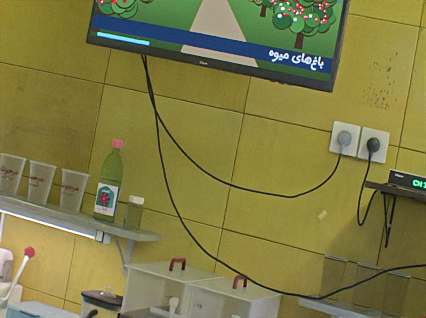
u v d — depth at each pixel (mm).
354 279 2750
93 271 3045
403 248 2706
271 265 2840
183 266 2767
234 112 2913
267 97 2878
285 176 2843
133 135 3026
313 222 2804
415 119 2718
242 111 2904
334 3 2450
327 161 2801
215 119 2933
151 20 2599
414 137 2716
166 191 2974
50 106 3139
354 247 2756
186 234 2941
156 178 2989
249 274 2863
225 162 2912
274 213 2848
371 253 2737
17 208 2986
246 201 2881
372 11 2782
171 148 2978
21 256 3142
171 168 2973
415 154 2711
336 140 2783
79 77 3108
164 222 2970
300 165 2829
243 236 2877
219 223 2907
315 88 2454
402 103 2733
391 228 2722
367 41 2781
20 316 2873
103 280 3030
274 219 2846
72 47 3125
